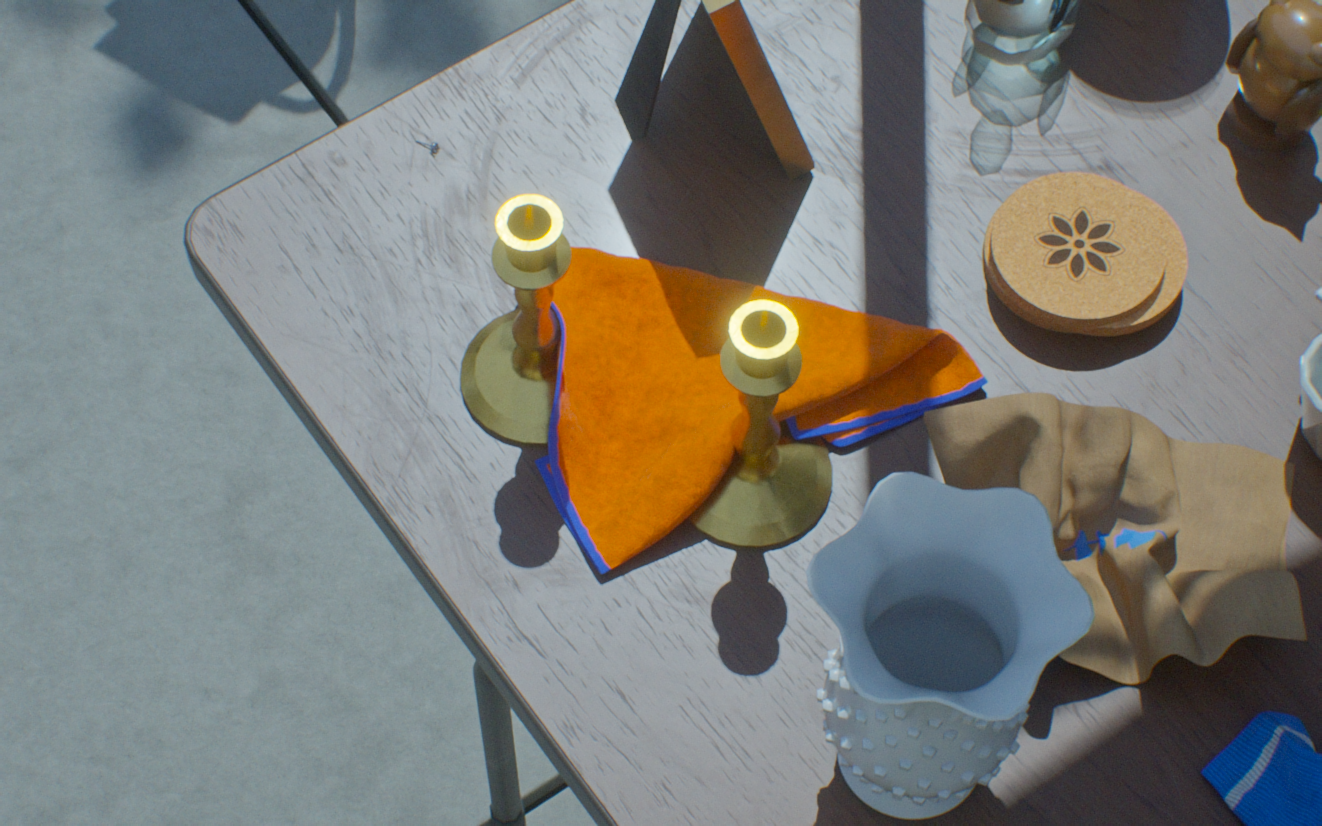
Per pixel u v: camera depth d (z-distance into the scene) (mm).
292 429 2278
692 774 1337
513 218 1324
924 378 1449
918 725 1214
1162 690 1362
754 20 1577
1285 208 1512
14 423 2279
